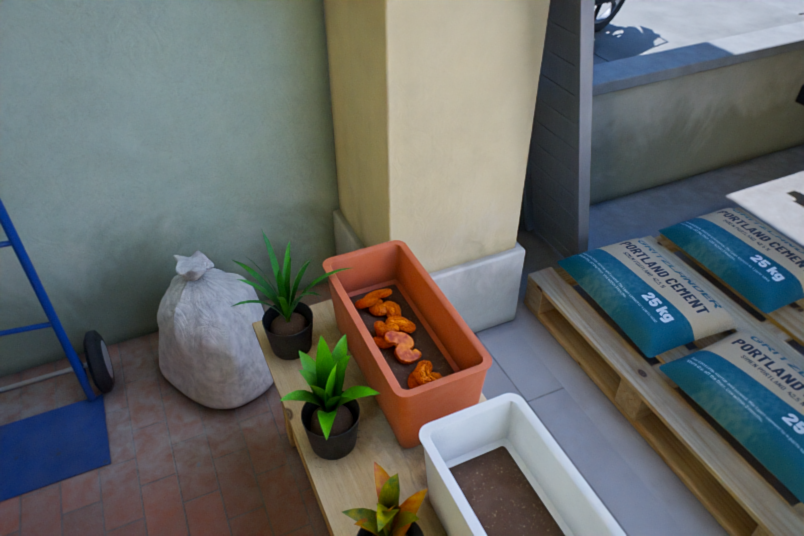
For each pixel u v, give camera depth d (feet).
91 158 5.898
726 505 5.619
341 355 4.164
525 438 3.851
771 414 5.493
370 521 3.408
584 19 5.723
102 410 6.470
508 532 3.613
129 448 6.154
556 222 8.092
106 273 6.653
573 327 7.309
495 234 6.597
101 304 6.845
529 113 5.834
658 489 5.802
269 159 6.670
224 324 5.984
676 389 6.687
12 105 5.371
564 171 7.359
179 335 6.008
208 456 6.080
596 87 7.911
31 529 5.533
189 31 5.610
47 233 6.141
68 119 5.618
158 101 5.850
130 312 7.057
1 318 6.458
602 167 8.923
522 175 6.261
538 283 7.294
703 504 5.673
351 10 5.321
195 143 6.231
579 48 5.909
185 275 5.930
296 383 4.830
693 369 5.950
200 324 5.934
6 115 5.397
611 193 9.338
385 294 4.993
